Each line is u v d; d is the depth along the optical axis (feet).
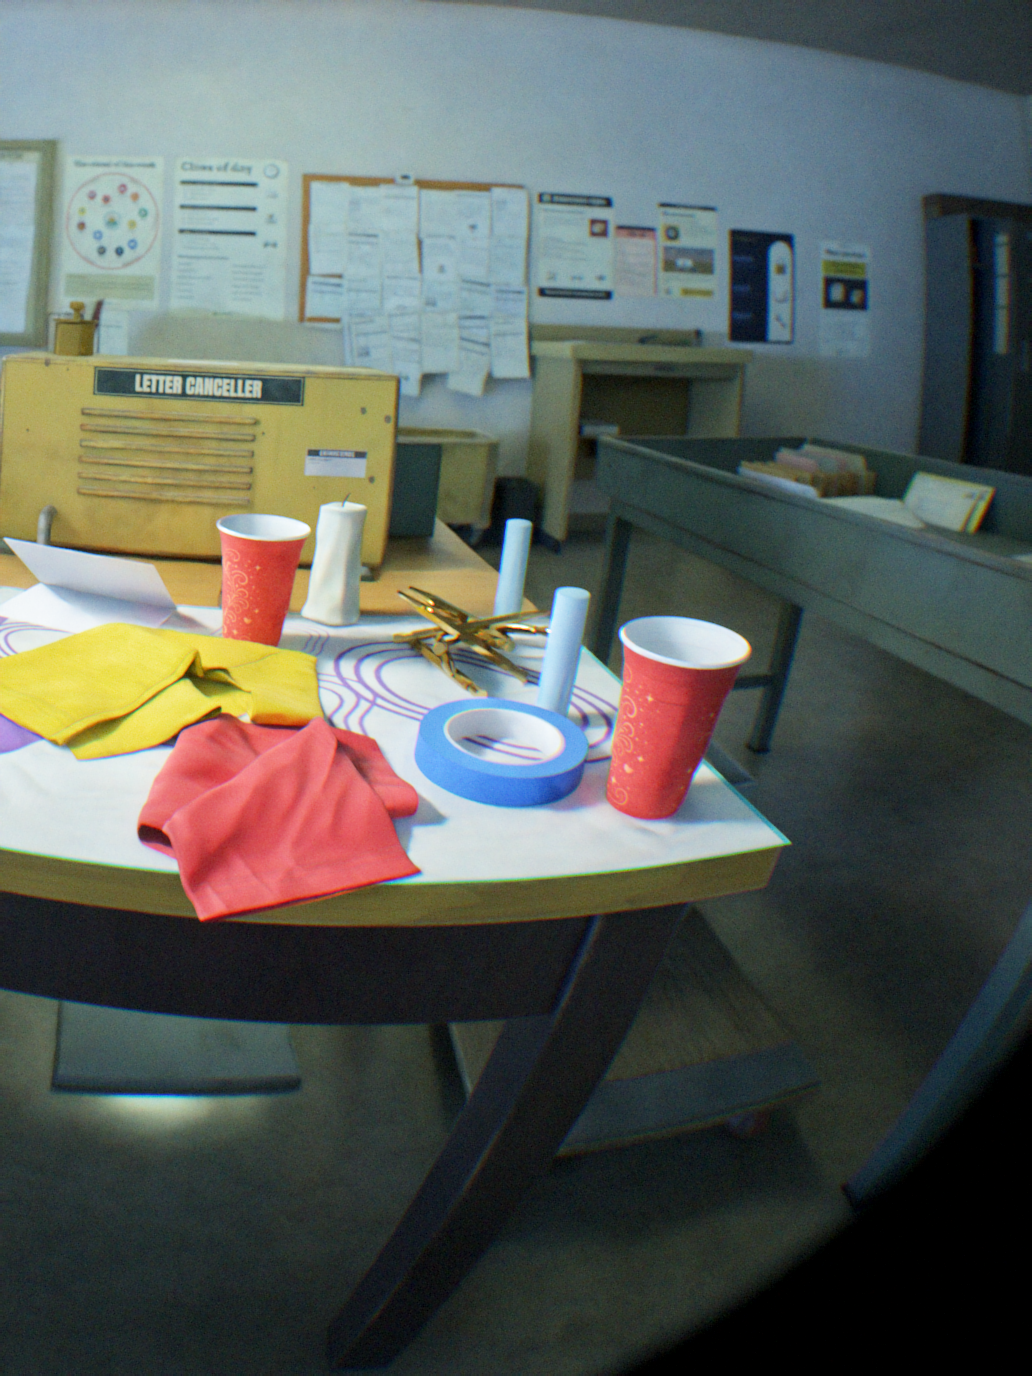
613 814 1.102
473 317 13.143
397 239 13.521
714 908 3.003
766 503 3.181
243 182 14.191
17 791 1.349
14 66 15.173
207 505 2.913
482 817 1.178
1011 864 2.018
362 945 1.152
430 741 1.380
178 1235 1.692
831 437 11.404
